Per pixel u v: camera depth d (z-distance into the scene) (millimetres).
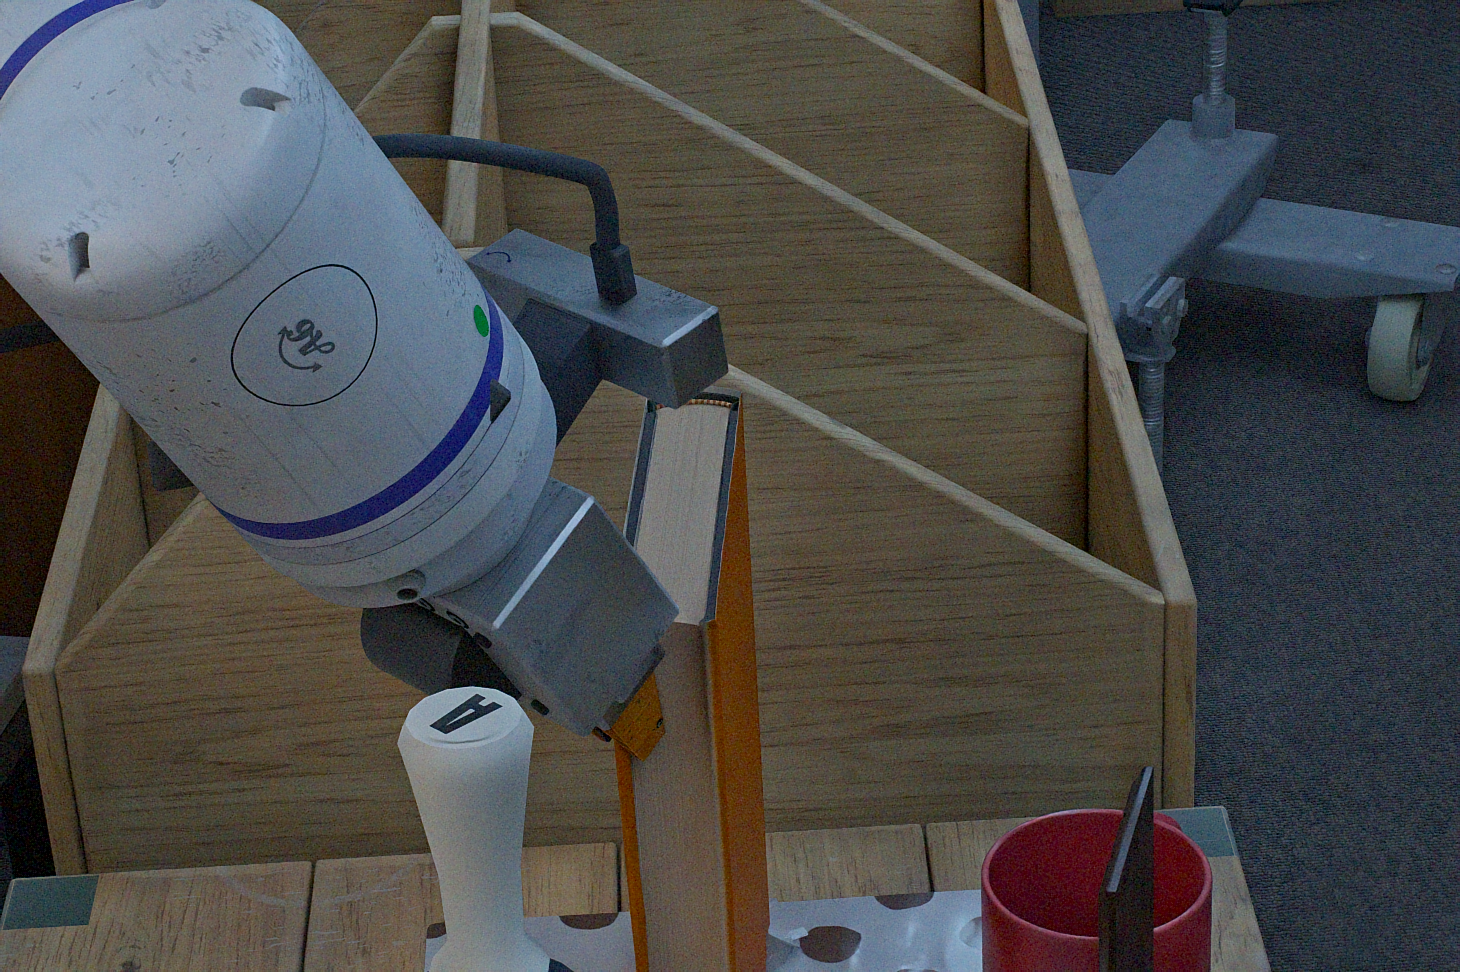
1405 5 4483
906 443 1737
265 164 893
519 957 681
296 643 1475
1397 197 3966
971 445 1739
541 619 1037
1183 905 1256
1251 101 4231
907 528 1459
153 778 1505
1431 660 3099
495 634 1027
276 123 897
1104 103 4248
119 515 1669
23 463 2675
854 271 1691
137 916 1402
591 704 1067
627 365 1052
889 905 1382
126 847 1522
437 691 1057
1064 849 1267
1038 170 1907
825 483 1447
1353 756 2971
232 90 903
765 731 1505
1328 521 3326
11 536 2713
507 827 662
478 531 999
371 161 938
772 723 1503
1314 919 2771
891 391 1723
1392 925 2759
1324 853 2849
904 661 1490
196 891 1415
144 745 1497
